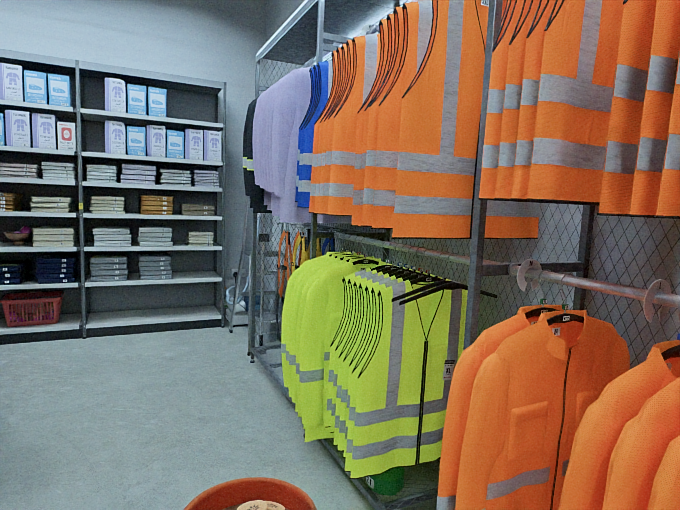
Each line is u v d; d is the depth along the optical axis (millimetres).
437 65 1241
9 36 3696
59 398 2672
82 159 3995
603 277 1343
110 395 2738
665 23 665
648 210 713
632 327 1267
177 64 4258
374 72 1688
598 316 1359
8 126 3396
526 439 1047
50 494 1822
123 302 4280
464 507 999
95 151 4030
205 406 2644
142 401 2676
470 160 1332
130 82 4065
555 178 888
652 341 1219
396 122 1374
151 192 4268
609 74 925
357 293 1667
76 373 3050
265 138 2408
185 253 4468
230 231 4662
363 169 1462
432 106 1254
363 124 1491
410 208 1274
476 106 1312
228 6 4388
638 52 727
